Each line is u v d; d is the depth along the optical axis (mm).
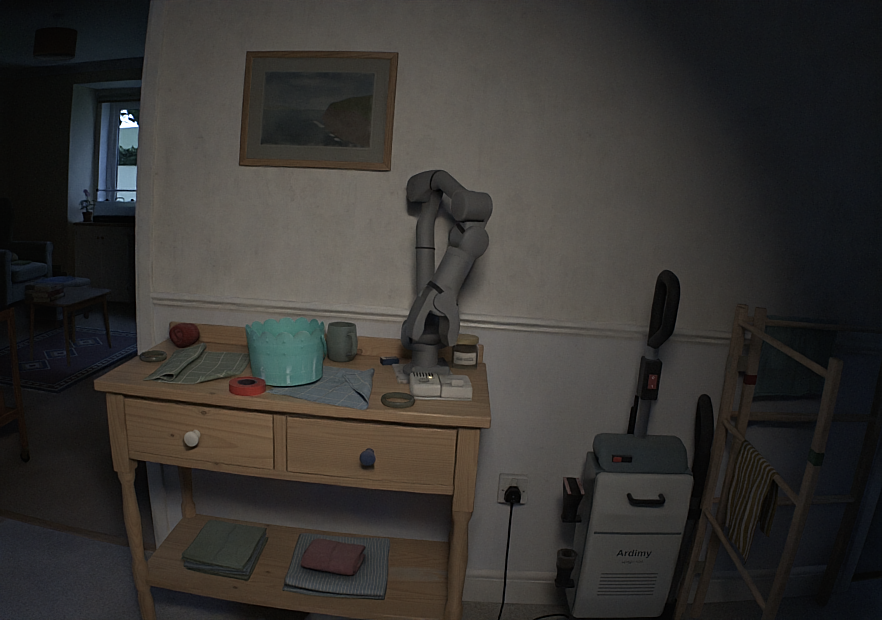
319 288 1798
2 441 2663
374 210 1753
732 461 1772
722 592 1957
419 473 1429
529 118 1696
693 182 1717
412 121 1704
